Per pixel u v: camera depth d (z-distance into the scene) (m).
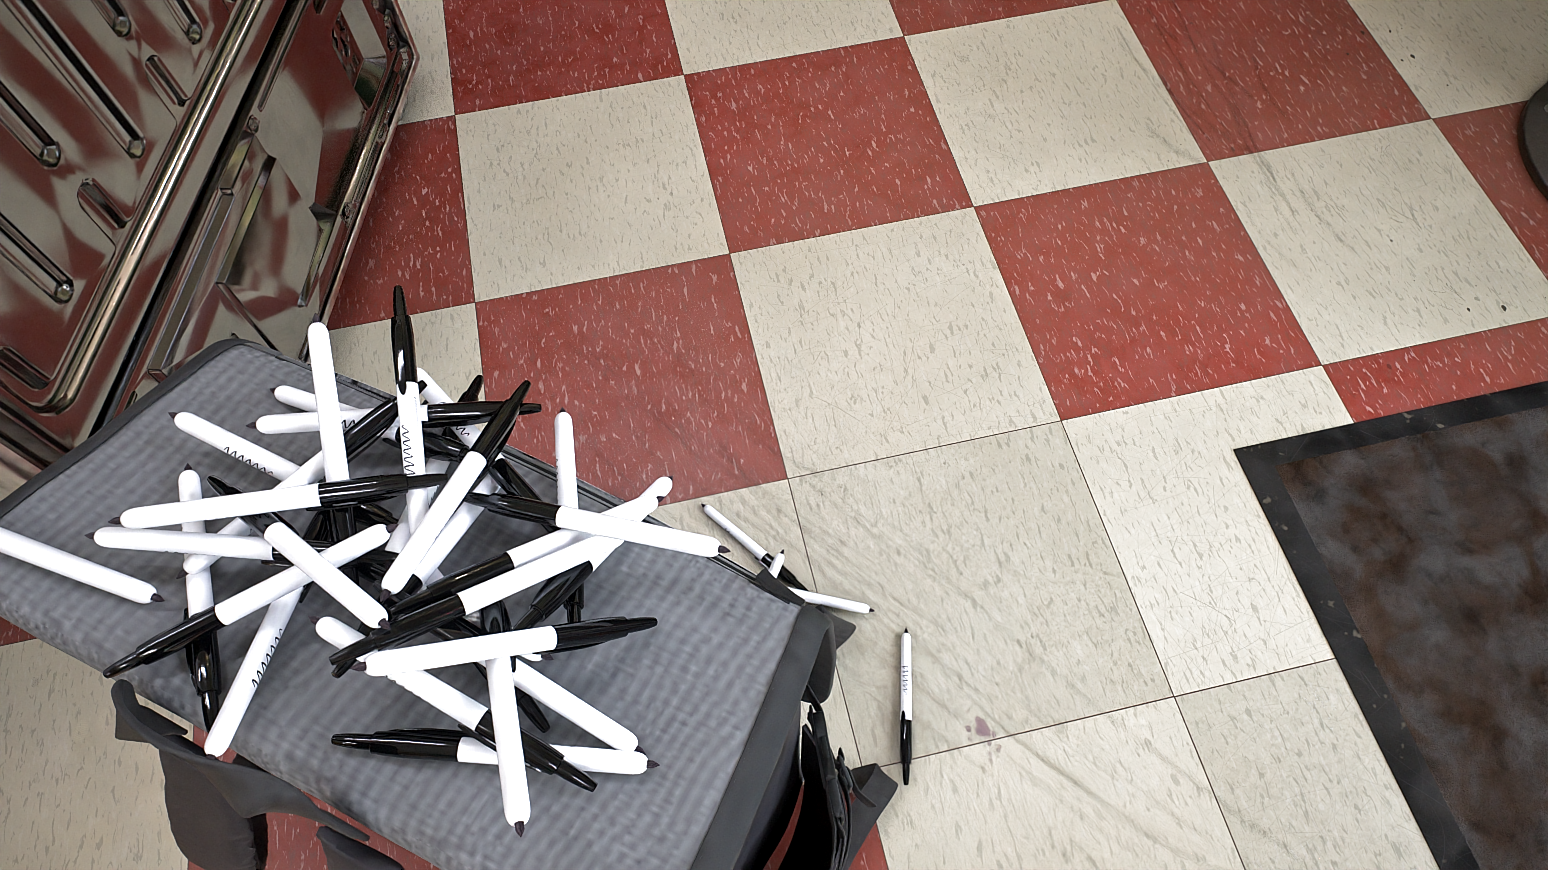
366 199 1.200
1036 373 1.130
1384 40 1.361
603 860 0.430
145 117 0.826
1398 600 0.994
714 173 1.274
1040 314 1.167
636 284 1.197
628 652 0.495
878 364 1.139
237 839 0.520
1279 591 1.008
